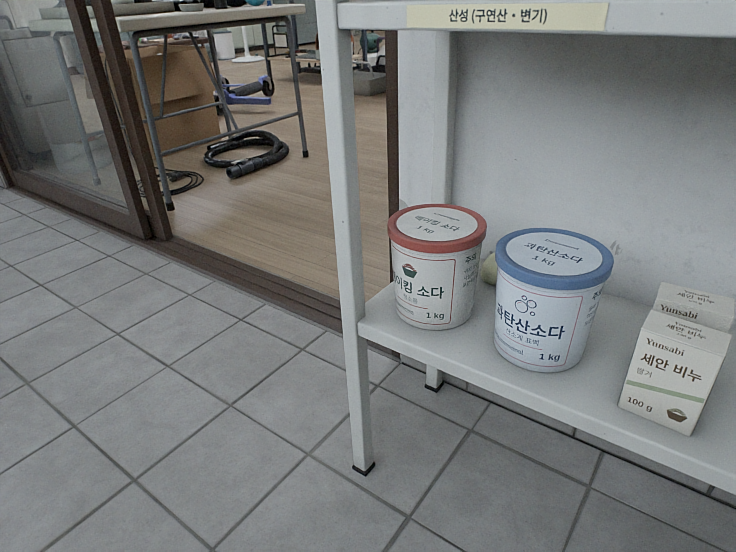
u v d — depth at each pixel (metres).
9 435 0.883
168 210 1.767
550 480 0.764
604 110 0.587
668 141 0.561
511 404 0.883
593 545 0.673
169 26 1.539
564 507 0.724
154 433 0.876
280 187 1.933
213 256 1.436
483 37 0.634
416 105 0.735
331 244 1.491
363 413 0.718
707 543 0.669
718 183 0.550
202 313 1.198
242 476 0.792
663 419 0.465
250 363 1.031
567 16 0.343
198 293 1.278
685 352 0.425
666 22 0.312
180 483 0.785
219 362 1.038
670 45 0.521
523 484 0.760
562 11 0.344
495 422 0.869
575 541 0.679
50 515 0.742
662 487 0.744
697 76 0.519
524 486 0.757
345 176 0.531
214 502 0.753
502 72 0.639
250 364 1.029
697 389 0.432
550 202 0.677
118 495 0.769
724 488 0.429
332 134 0.514
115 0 1.599
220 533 0.709
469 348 0.580
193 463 0.817
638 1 0.316
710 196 0.560
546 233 0.555
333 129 0.511
